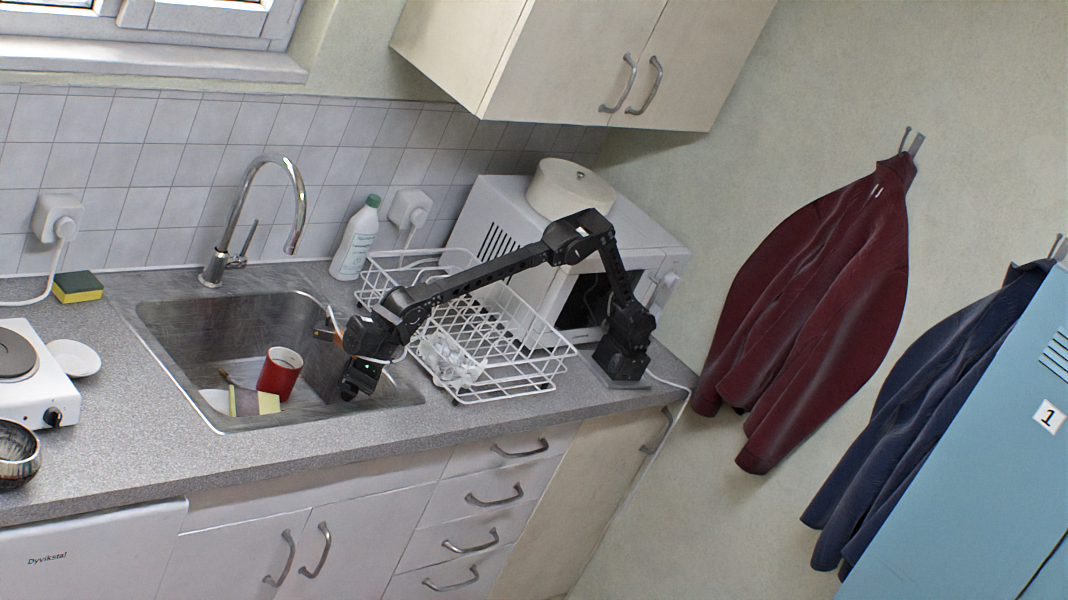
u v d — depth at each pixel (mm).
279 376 2924
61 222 2551
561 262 2921
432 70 2859
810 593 3356
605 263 3074
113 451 2329
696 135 3483
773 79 3321
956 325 3027
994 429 2491
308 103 2884
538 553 3565
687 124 3288
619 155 3649
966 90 2992
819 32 3226
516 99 2813
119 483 2267
